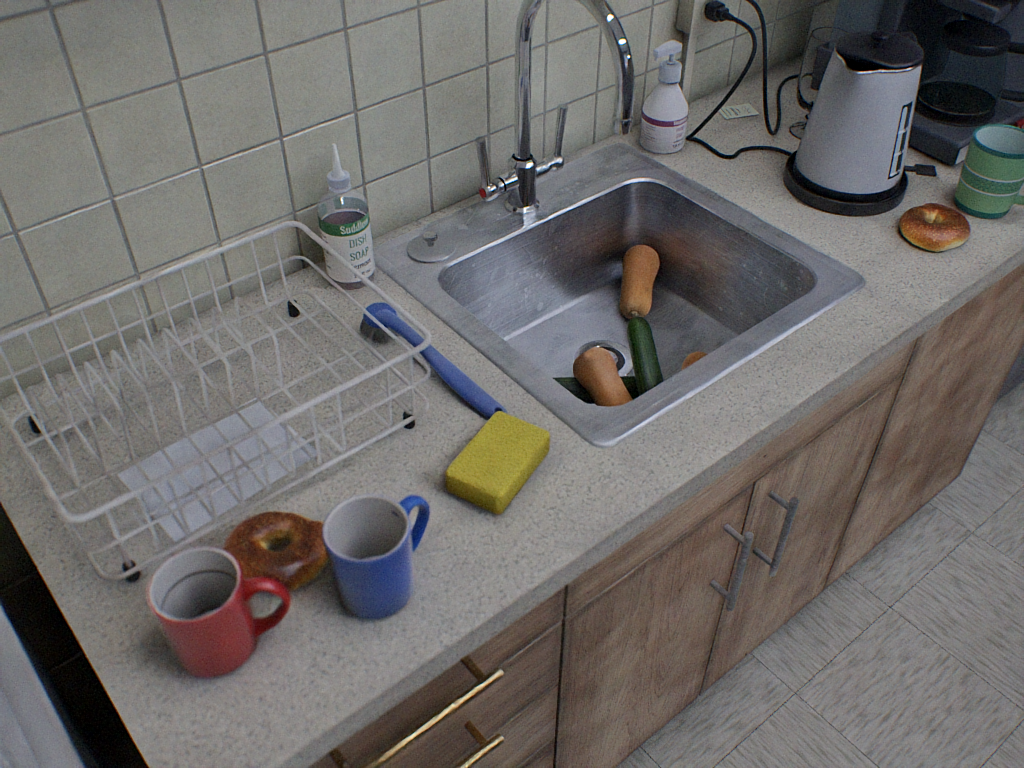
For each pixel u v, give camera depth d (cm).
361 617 91.4
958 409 175.4
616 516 101.2
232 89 111.7
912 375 147.6
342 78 120.4
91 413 112.1
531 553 97.7
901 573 205.1
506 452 103.0
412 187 137.7
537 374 116.8
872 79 130.7
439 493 103.4
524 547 98.2
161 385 112.9
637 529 103.2
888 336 122.5
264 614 92.3
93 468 105.9
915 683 186.4
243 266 126.2
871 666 189.0
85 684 149.6
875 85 131.2
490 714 114.1
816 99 140.2
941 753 176.2
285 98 116.8
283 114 117.8
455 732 110.5
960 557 208.2
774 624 173.7
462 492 101.6
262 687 86.8
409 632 90.9
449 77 131.4
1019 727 179.9
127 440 101.9
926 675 187.6
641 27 150.3
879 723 180.4
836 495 155.7
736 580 133.4
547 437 105.1
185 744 82.9
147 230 114.4
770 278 139.3
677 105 150.3
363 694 86.3
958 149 149.6
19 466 106.1
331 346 120.8
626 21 147.5
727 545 135.4
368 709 86.6
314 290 129.1
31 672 93.5
